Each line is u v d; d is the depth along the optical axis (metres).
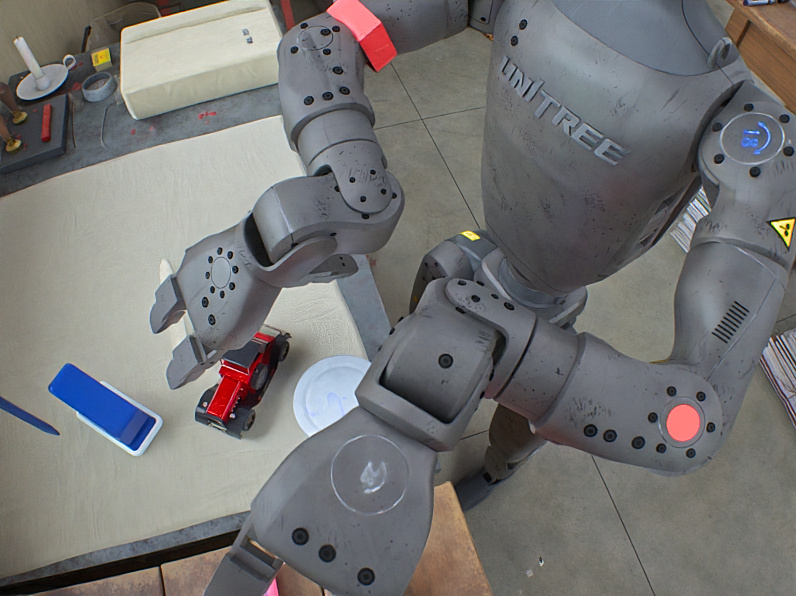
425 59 2.145
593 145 0.364
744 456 1.269
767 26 1.034
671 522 1.192
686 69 0.310
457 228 1.666
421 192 1.746
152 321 0.460
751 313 0.275
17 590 0.596
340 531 0.231
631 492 1.235
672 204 0.420
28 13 1.069
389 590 0.227
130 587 0.441
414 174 1.790
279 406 0.577
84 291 0.658
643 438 0.271
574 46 0.349
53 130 0.807
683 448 0.270
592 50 0.340
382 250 1.623
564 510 1.219
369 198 0.339
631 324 1.481
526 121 0.407
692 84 0.309
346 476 0.239
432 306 0.267
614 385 0.275
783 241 0.274
